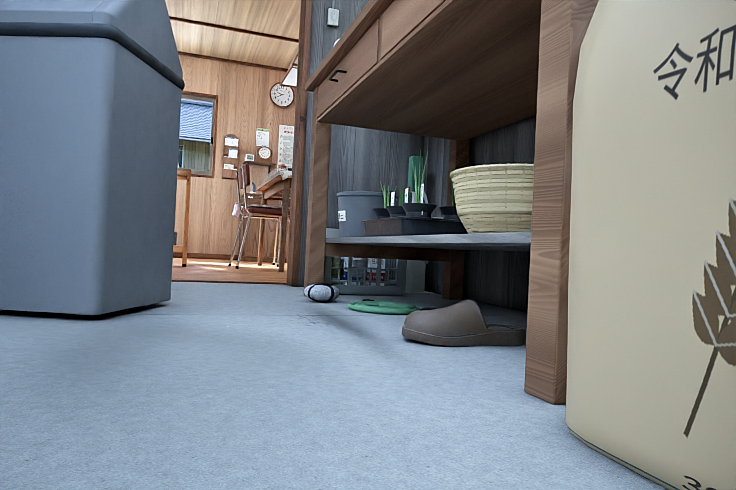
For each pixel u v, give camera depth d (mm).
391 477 408
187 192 3758
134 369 708
